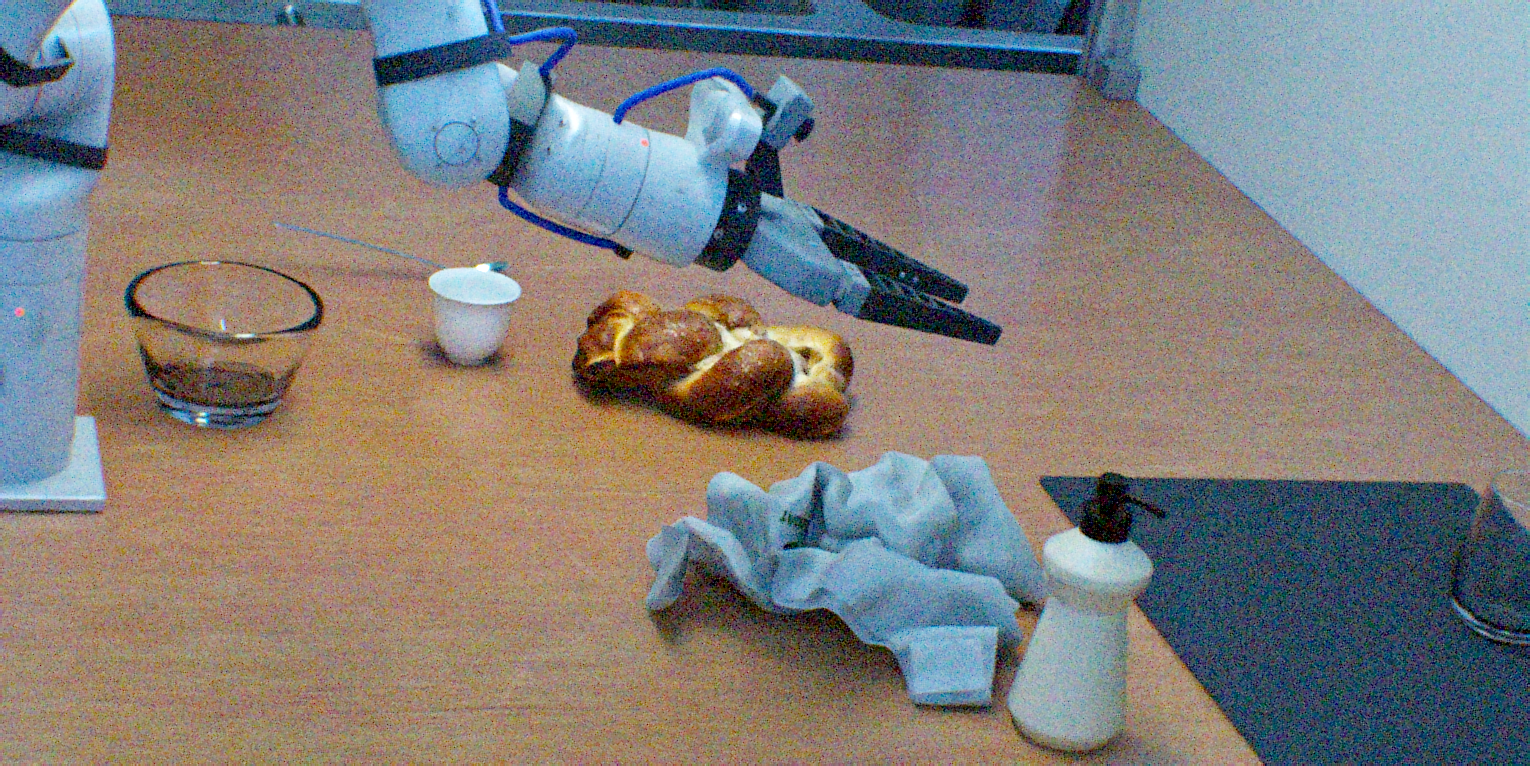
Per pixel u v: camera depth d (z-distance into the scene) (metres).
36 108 1.825
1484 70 2.493
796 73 3.075
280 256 2.387
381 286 2.359
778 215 1.797
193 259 2.354
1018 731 1.829
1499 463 2.354
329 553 1.916
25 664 1.730
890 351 2.388
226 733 1.690
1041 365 2.407
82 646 1.759
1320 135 2.766
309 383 2.162
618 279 2.449
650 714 1.782
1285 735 1.867
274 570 1.884
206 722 1.699
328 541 1.932
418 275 2.392
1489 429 2.420
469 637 1.839
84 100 1.850
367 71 2.871
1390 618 2.049
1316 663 1.968
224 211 2.463
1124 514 1.778
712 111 1.750
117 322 2.215
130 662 1.749
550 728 1.749
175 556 1.882
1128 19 3.166
